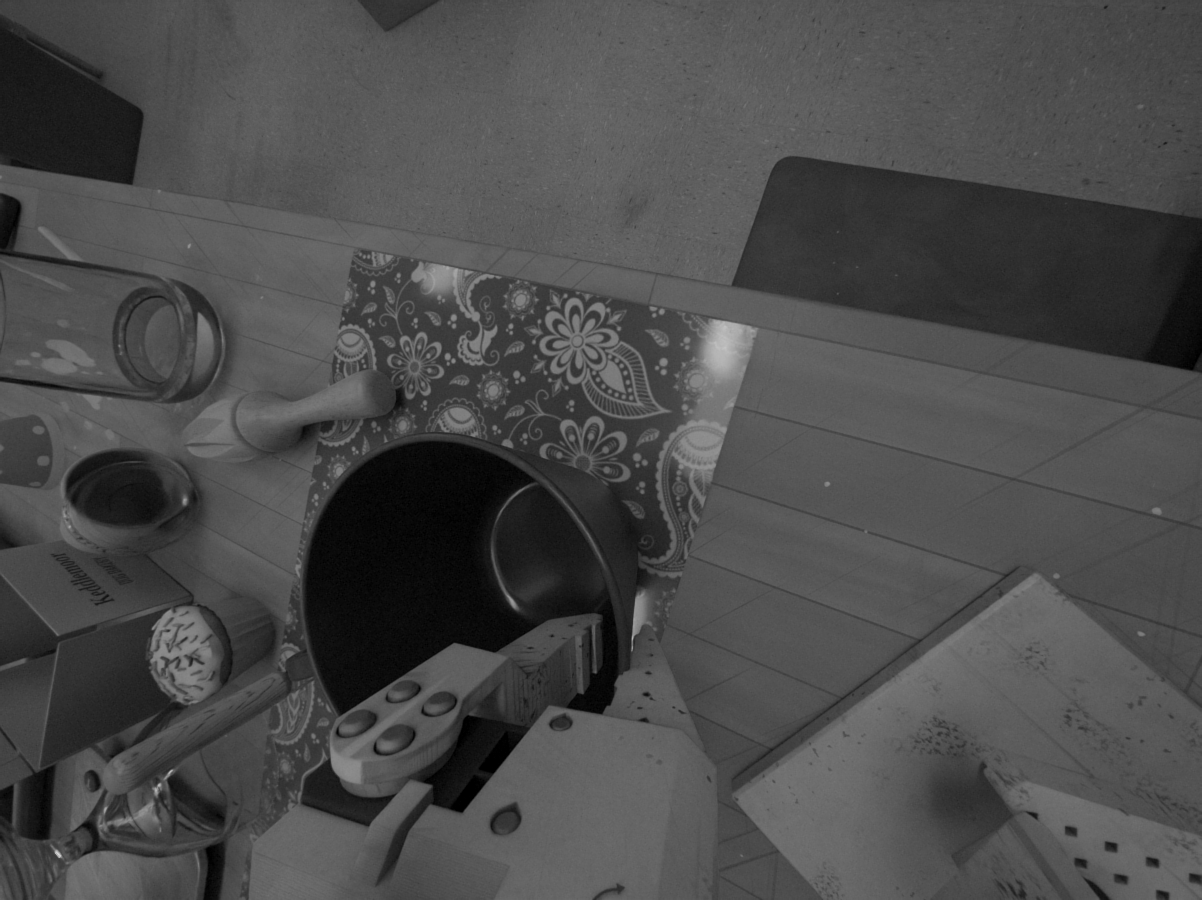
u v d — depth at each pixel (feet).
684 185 3.516
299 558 0.879
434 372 0.753
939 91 2.939
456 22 4.138
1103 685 0.457
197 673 0.778
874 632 0.557
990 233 2.836
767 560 0.596
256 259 0.894
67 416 1.158
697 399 0.612
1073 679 0.465
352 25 4.547
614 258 3.728
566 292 0.669
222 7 5.187
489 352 0.717
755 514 0.598
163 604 1.041
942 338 0.521
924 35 2.952
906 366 0.534
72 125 5.196
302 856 0.190
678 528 0.628
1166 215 2.577
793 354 0.575
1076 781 0.451
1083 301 2.697
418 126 4.324
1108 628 0.480
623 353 0.643
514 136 3.987
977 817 0.498
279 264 0.873
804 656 0.585
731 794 0.624
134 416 1.056
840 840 0.547
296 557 0.890
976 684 0.494
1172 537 0.460
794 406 0.577
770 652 0.599
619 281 0.647
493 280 0.709
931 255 2.949
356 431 0.816
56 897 1.309
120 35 5.876
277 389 0.889
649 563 0.644
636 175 3.638
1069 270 2.713
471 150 4.138
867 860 0.538
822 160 3.176
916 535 0.538
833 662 0.574
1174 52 2.545
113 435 1.089
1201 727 0.432
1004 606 0.483
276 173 4.985
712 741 0.630
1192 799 0.436
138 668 0.949
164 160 5.646
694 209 3.498
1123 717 0.452
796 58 3.214
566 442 0.679
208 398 0.961
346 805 0.213
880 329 0.542
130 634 0.905
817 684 0.581
